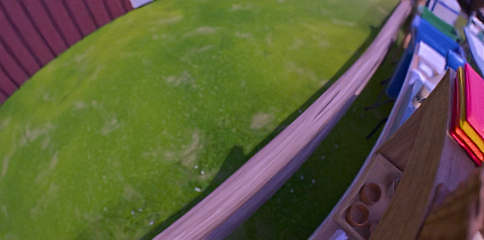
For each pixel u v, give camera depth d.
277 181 0.822
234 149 1.345
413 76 0.583
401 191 0.177
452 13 1.093
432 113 0.211
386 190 0.387
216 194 0.426
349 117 1.376
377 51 0.688
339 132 1.332
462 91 0.138
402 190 0.176
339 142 1.286
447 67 0.337
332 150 1.259
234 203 0.422
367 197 0.363
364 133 1.299
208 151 1.348
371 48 0.705
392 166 0.395
